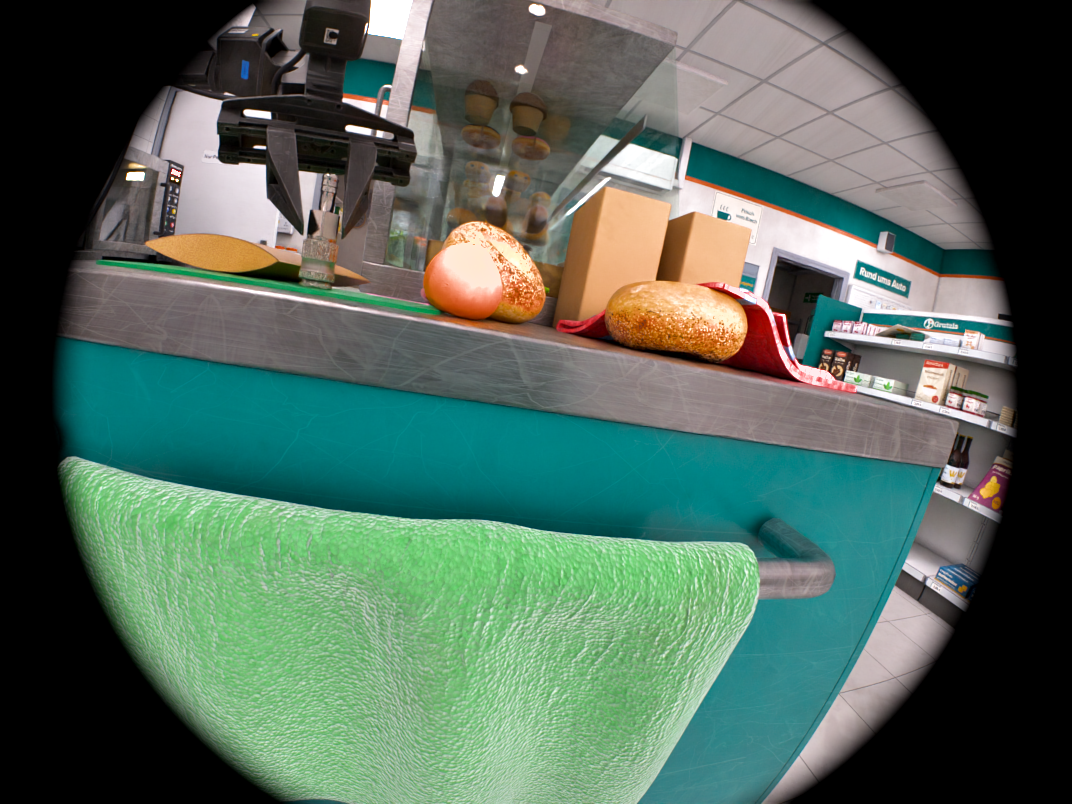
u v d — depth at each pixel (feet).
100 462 0.659
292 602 0.523
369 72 10.870
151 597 0.490
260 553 0.491
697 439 0.833
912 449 0.925
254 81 1.087
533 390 0.745
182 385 0.661
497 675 0.568
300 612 0.533
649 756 0.634
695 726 1.028
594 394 0.765
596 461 0.808
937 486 5.557
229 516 0.500
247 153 0.941
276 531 0.505
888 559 1.012
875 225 14.297
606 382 0.763
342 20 0.812
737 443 0.850
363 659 0.574
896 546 1.007
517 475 0.789
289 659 0.538
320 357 0.677
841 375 7.979
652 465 0.829
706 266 1.828
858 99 8.121
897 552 1.014
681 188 12.733
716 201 13.197
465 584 0.539
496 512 0.799
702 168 12.904
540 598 0.562
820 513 0.930
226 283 0.689
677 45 8.250
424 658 0.539
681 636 0.601
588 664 0.630
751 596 0.620
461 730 0.548
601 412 0.774
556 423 0.779
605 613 0.589
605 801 0.668
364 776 0.623
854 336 7.771
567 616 0.585
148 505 0.476
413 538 0.547
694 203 13.111
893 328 6.849
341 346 0.679
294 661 0.543
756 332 1.127
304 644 0.546
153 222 5.933
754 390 0.815
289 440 0.710
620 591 0.582
